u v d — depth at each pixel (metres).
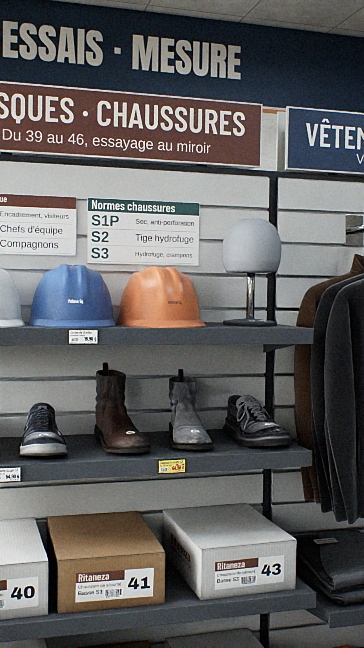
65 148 2.061
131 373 2.137
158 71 4.440
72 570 1.758
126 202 2.104
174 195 2.145
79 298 1.803
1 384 2.039
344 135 2.289
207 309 2.202
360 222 2.306
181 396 2.021
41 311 1.827
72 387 2.093
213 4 4.278
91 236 2.082
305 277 2.282
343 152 2.291
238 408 2.076
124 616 1.767
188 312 1.888
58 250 2.059
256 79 4.611
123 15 4.367
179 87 4.480
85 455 1.839
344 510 1.974
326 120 2.270
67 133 2.060
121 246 2.106
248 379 2.236
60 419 2.088
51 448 1.763
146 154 2.124
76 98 2.062
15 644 1.860
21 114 2.024
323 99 4.740
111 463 1.785
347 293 1.921
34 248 2.041
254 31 4.591
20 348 2.048
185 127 2.151
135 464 1.802
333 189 2.280
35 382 2.064
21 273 2.038
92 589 1.771
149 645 2.141
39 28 4.240
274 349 2.159
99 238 2.088
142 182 2.117
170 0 4.228
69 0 4.249
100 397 1.995
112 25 4.352
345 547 2.186
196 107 2.157
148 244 2.127
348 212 2.311
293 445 1.995
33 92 2.030
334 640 2.361
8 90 2.012
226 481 2.233
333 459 1.956
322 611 1.957
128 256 2.113
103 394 1.983
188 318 1.887
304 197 2.255
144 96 2.114
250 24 4.582
